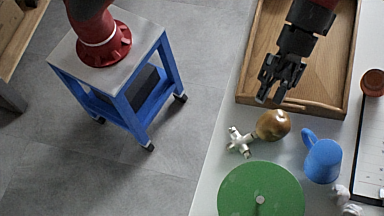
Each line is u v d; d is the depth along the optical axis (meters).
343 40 1.263
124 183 1.971
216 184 1.142
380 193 1.064
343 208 1.071
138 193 1.941
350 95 1.196
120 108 1.612
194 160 1.970
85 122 2.134
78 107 2.177
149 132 2.062
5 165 2.095
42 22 2.448
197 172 1.944
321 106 1.129
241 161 1.160
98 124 2.119
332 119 1.174
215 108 2.067
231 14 2.288
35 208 1.979
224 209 1.023
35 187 2.024
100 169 2.016
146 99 1.885
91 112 1.981
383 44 1.249
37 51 2.365
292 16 0.885
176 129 2.049
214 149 1.185
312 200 1.090
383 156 1.107
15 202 2.006
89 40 1.485
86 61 1.584
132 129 1.793
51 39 2.387
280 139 1.171
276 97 0.985
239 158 1.164
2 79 1.997
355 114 1.171
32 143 2.126
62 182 2.015
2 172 2.081
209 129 2.025
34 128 2.160
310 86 1.215
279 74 0.908
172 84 1.913
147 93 1.870
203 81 2.139
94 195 1.966
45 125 2.159
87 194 1.973
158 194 1.926
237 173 1.056
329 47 1.259
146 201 1.920
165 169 1.972
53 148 2.098
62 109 2.185
